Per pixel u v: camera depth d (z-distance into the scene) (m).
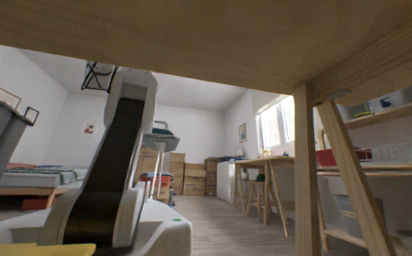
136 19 0.271
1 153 1.032
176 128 4.555
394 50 0.263
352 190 0.370
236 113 4.196
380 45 0.282
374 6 0.235
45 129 3.523
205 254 1.040
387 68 0.278
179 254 0.418
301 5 0.238
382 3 0.231
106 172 0.481
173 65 0.383
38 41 0.327
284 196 2.208
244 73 0.402
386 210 1.192
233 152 4.098
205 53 0.341
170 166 3.902
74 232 0.370
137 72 0.724
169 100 4.398
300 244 0.302
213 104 4.532
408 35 0.249
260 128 3.133
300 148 0.367
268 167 1.817
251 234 1.430
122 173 0.493
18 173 1.947
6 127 1.051
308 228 0.296
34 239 0.364
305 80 0.420
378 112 1.102
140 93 0.745
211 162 4.110
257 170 2.931
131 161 0.533
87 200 0.409
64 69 3.214
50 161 3.593
